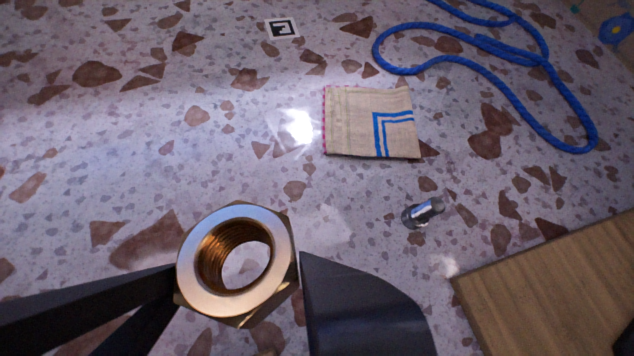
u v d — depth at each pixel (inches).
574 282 11.45
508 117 16.13
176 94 13.86
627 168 15.57
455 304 11.13
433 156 14.21
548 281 11.32
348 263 11.30
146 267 10.29
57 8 15.36
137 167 11.94
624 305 11.29
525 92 17.28
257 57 15.67
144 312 3.36
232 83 14.62
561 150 15.53
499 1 21.56
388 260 11.57
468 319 10.81
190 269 3.59
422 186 13.35
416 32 18.52
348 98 14.75
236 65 15.21
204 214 11.42
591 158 15.56
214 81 14.53
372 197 12.75
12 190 10.88
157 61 14.62
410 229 12.30
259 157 12.91
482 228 12.77
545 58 18.38
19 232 10.26
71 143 12.03
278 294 3.59
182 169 12.16
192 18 16.38
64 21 15.01
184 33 15.76
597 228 12.74
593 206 14.12
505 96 16.89
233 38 16.09
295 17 17.61
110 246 10.45
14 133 11.90
